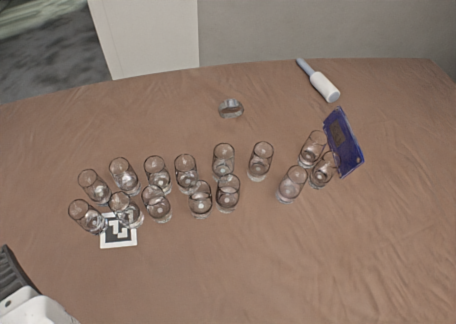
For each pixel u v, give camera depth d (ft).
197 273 1.411
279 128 2.085
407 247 1.487
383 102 2.361
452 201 1.692
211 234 1.558
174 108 2.185
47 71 6.460
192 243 1.519
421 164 1.911
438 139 2.097
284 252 1.495
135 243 1.499
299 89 2.392
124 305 1.273
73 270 1.363
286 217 1.634
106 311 1.242
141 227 1.564
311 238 1.548
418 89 2.558
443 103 2.446
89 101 2.229
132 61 2.487
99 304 1.261
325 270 1.423
